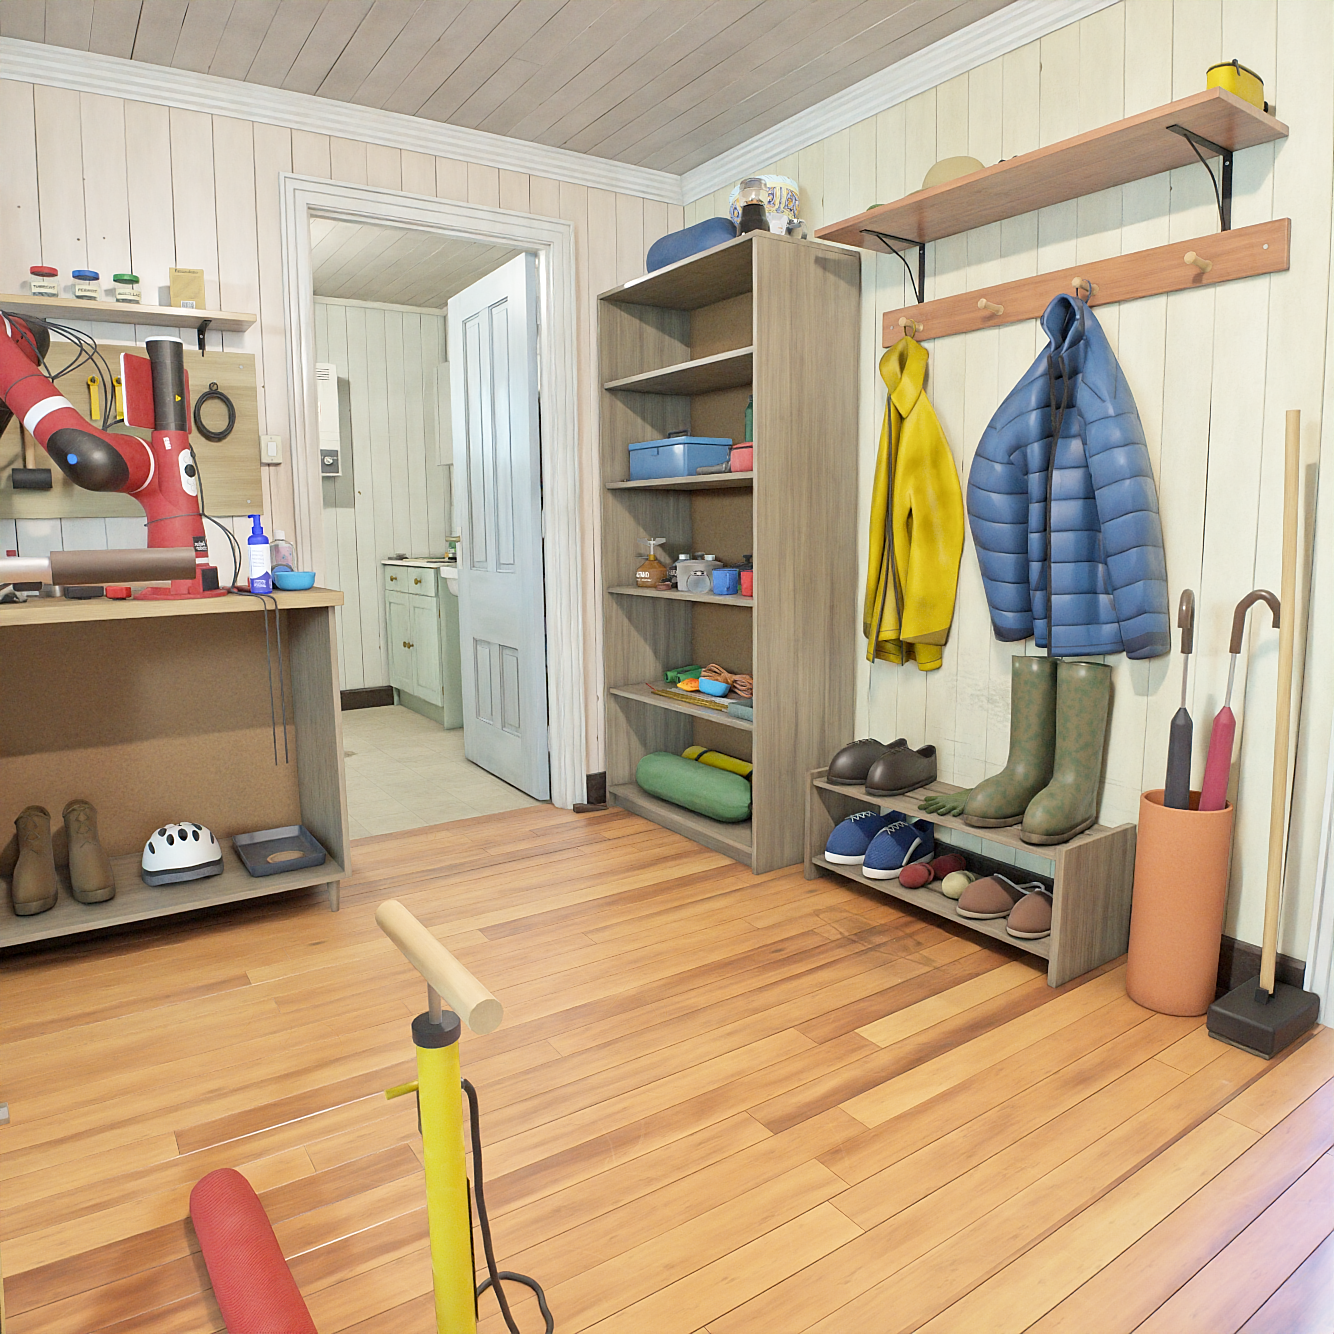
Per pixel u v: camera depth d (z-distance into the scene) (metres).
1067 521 2.107
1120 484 1.923
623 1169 1.479
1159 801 2.001
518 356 3.316
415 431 5.365
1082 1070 1.723
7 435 2.344
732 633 3.355
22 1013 1.950
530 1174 1.468
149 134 2.453
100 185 2.405
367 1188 1.433
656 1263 1.280
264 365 2.688
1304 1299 1.169
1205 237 1.900
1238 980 1.980
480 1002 0.729
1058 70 2.151
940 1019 1.922
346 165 2.747
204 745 2.689
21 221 2.318
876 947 2.262
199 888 2.356
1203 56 1.877
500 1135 1.566
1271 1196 1.366
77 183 2.376
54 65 2.286
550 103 2.726
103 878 2.245
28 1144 1.519
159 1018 1.942
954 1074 1.725
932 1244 1.304
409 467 5.370
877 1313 1.186
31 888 2.158
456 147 2.903
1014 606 2.285
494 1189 1.433
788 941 2.304
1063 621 2.124
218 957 2.230
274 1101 1.657
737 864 2.836
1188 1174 1.426
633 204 3.295
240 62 2.411
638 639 3.429
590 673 3.412
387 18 2.225
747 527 3.233
